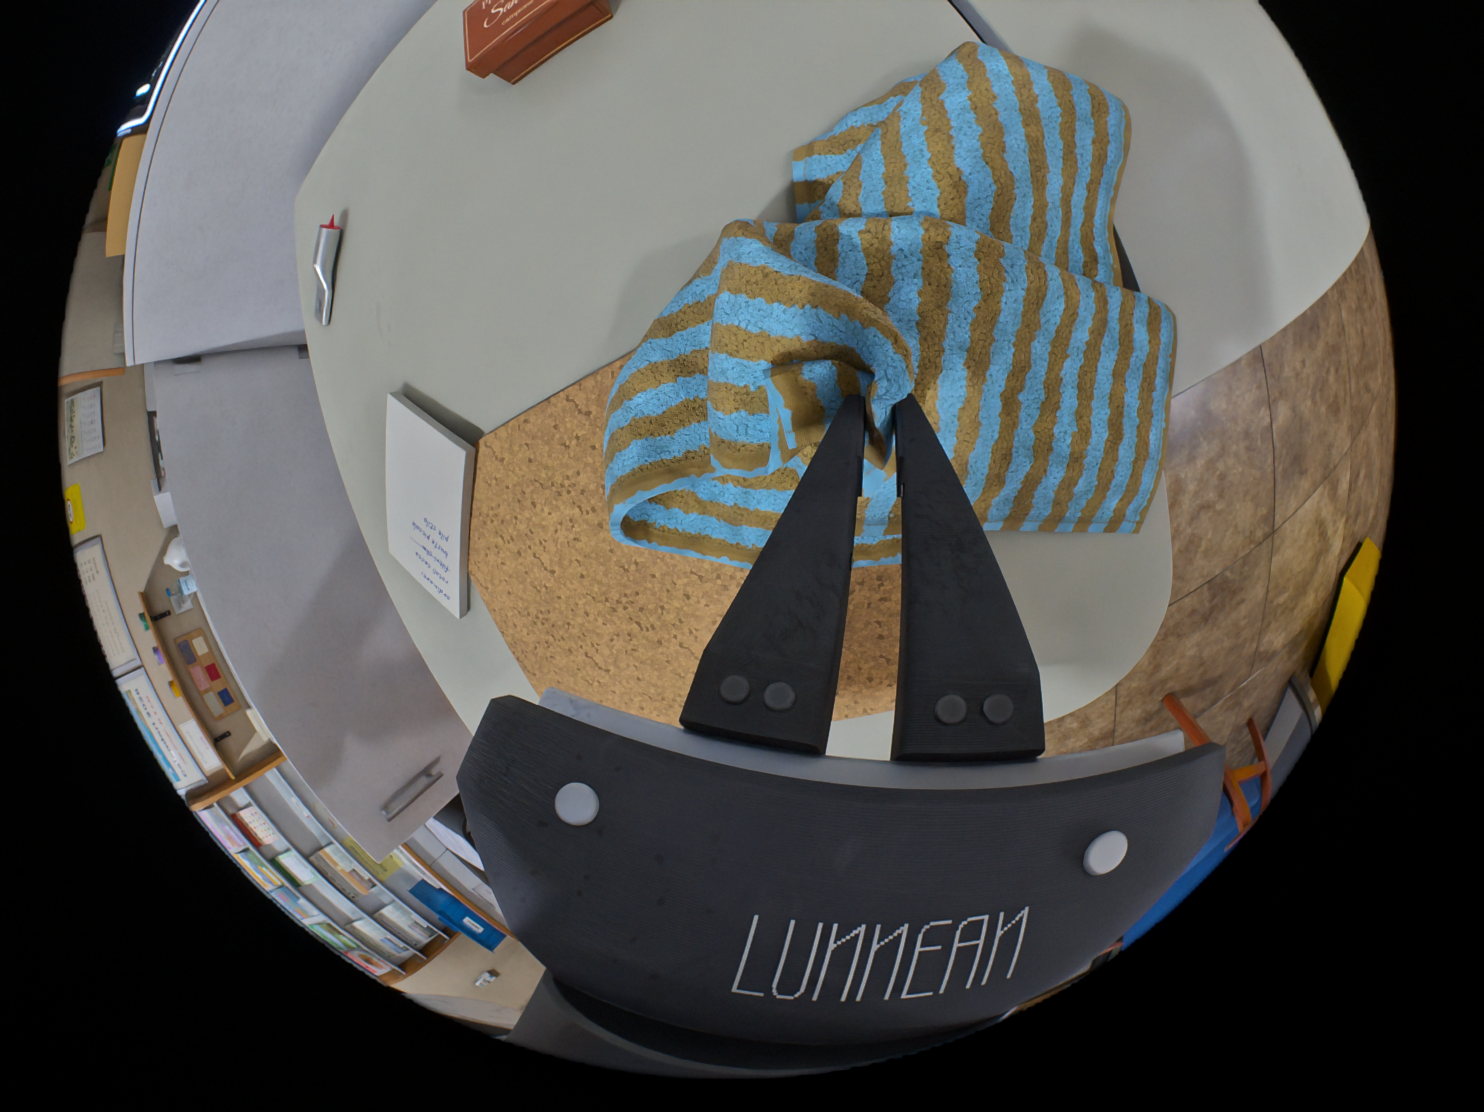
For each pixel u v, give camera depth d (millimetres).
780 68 172
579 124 207
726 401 141
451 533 264
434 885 879
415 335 268
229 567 401
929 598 62
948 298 128
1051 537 166
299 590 513
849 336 119
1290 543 533
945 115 127
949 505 78
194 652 705
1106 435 139
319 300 308
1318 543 458
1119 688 778
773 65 173
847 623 198
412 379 275
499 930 882
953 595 61
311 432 651
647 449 164
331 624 541
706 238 196
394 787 465
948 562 67
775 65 173
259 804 552
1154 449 136
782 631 63
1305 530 499
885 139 144
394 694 580
